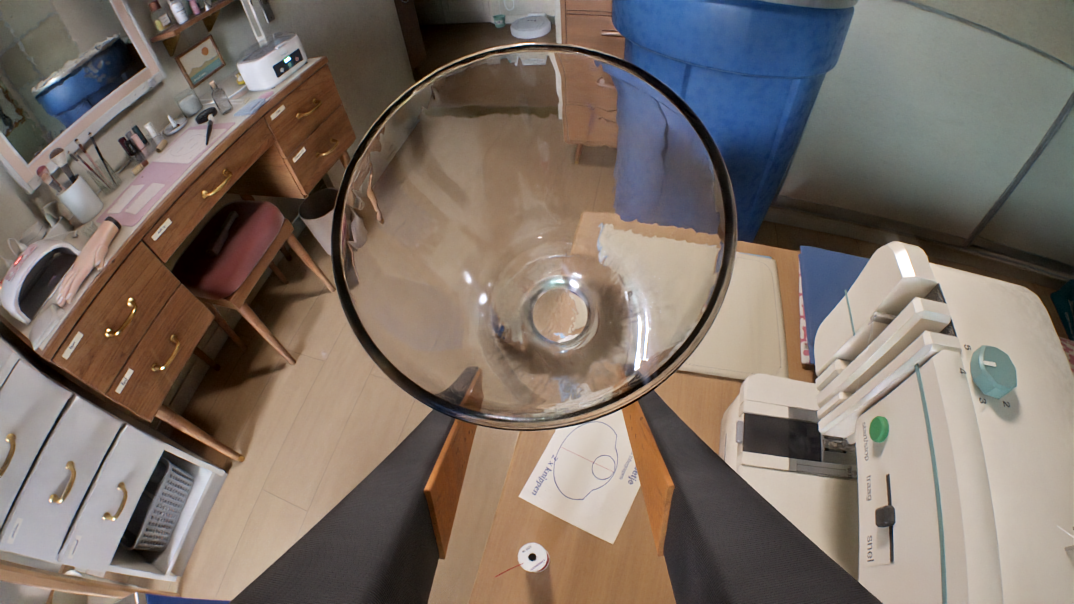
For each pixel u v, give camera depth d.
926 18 0.846
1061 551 0.094
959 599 0.103
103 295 0.649
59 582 0.533
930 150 1.150
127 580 0.889
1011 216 1.212
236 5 1.145
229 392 1.307
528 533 0.382
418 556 0.061
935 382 0.156
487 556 0.370
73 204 0.711
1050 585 0.088
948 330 0.172
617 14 0.891
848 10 0.689
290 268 1.649
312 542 0.052
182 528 0.926
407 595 0.054
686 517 0.060
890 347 0.199
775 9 0.653
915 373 0.173
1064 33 0.651
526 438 0.441
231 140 0.908
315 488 1.106
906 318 0.184
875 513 0.169
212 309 1.214
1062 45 0.678
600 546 0.370
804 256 0.520
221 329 1.414
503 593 0.348
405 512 0.061
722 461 0.071
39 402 0.536
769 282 0.536
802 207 1.534
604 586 0.347
